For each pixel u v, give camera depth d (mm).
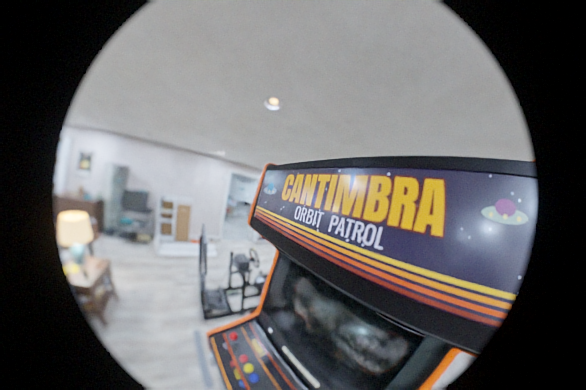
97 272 440
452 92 313
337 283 185
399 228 147
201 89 705
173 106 889
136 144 1858
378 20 205
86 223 454
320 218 251
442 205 110
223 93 769
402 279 124
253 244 3881
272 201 394
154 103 787
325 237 232
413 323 91
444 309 74
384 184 176
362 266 170
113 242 1348
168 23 196
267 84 673
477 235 72
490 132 326
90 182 1166
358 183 209
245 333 418
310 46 389
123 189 1511
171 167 2519
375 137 1017
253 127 1321
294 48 410
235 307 1436
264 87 703
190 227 2962
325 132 1178
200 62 466
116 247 1303
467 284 66
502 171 54
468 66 167
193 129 1471
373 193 186
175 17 183
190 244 2680
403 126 736
